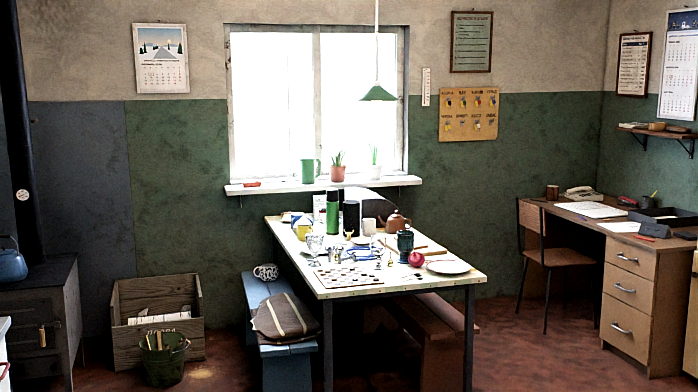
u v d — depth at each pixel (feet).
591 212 13.917
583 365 12.492
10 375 10.579
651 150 14.334
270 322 10.650
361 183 13.951
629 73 14.797
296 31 13.815
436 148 14.853
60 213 12.904
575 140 15.806
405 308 11.478
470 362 10.320
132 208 13.276
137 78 12.773
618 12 15.092
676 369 12.068
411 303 11.713
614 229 12.649
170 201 13.455
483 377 12.018
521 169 15.557
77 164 12.815
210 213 13.727
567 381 11.874
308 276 9.977
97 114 12.739
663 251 11.394
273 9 13.282
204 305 14.074
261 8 13.214
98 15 12.432
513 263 15.998
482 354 12.952
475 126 14.870
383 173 14.789
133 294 13.546
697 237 11.875
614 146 15.475
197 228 13.713
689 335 11.655
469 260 15.647
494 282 15.954
